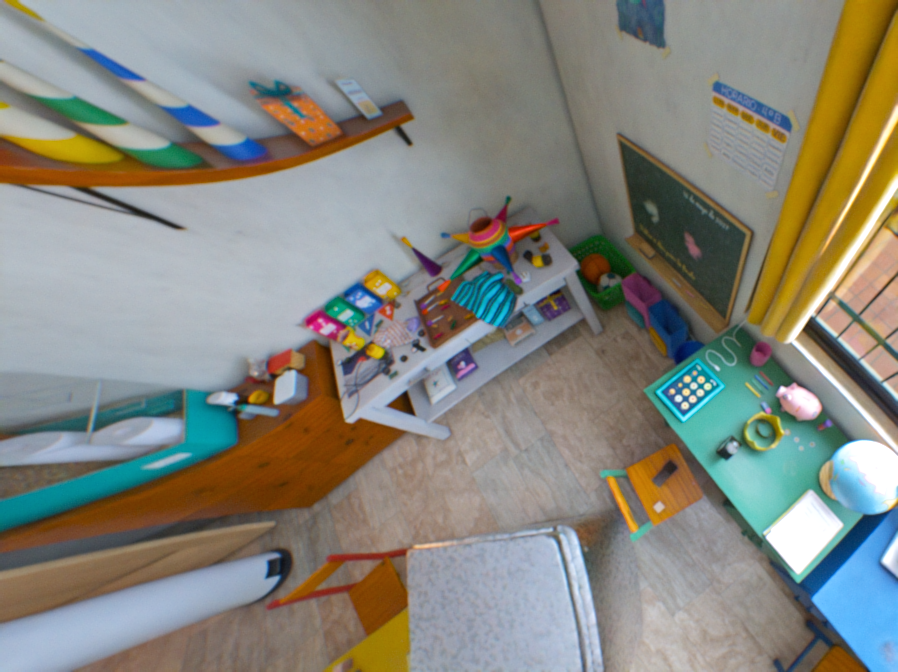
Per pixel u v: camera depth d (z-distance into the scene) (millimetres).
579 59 1005
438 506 1720
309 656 1366
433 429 1730
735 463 1166
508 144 1335
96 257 847
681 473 1497
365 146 952
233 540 1494
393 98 905
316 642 1390
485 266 1502
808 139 479
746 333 1376
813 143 480
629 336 2164
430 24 835
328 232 1065
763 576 1616
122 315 931
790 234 686
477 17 881
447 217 1417
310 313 1229
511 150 1369
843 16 308
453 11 843
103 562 1243
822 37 422
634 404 1980
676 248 1440
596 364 2082
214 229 880
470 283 1440
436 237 1455
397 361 1296
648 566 1634
